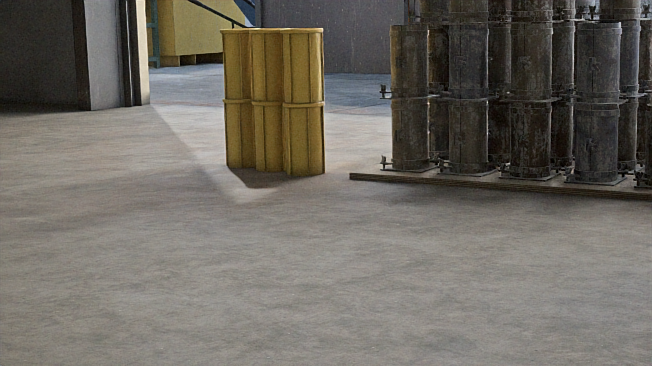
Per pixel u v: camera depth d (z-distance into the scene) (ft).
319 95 9.816
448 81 10.030
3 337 5.186
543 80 8.881
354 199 8.624
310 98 9.735
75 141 12.918
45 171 10.549
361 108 16.129
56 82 18.240
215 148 11.958
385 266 6.401
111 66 17.070
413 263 6.458
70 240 7.344
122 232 7.566
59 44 18.034
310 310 5.517
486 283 5.959
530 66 8.846
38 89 18.572
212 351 4.897
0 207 8.656
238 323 5.321
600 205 8.122
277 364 4.698
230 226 7.681
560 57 9.360
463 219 7.726
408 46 9.416
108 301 5.781
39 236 7.500
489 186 8.940
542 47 8.826
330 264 6.484
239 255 6.778
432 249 6.812
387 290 5.865
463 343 4.923
